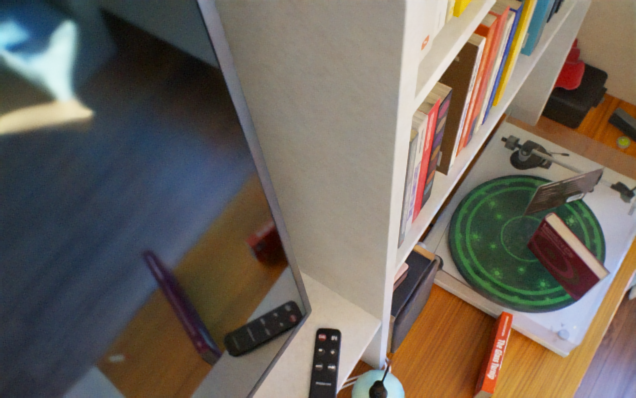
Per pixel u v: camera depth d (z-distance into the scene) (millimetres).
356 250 645
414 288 992
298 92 431
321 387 788
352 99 395
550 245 1056
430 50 418
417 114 515
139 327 403
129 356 412
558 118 1370
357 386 1092
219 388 621
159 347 446
